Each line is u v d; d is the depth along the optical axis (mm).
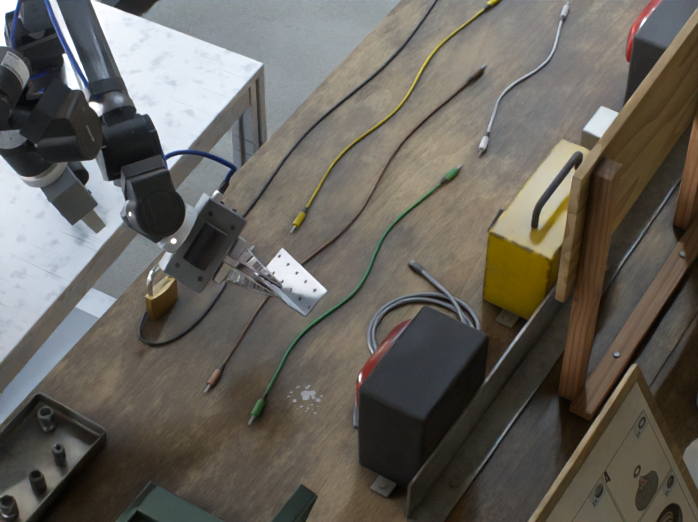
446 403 1893
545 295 2089
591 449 1680
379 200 2285
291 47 3795
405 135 2369
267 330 2132
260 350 2111
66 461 1986
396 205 2278
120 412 2045
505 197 2289
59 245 2215
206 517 1923
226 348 2113
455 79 2448
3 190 2283
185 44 2484
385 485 1966
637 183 1979
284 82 3716
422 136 2368
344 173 2319
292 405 2053
